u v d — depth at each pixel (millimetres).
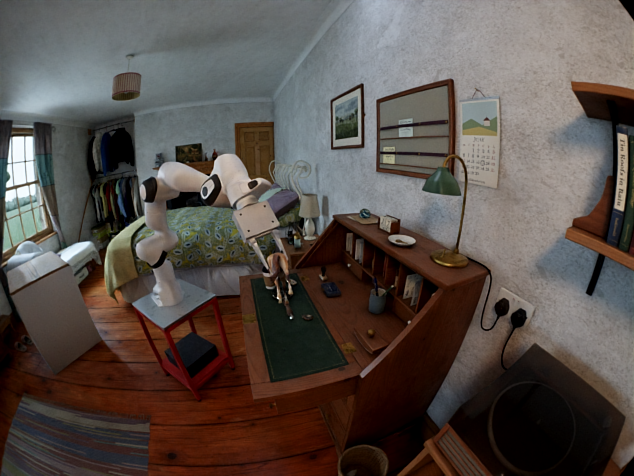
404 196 1069
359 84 1232
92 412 822
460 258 672
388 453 850
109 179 3860
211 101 3781
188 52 1749
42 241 1992
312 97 2080
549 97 326
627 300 166
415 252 776
